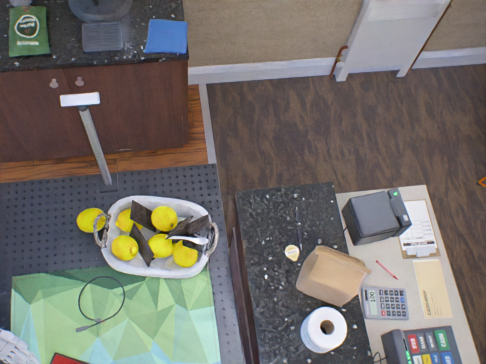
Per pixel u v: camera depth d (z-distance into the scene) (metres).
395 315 1.674
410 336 1.619
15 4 1.950
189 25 2.496
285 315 1.567
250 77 2.918
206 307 1.632
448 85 3.022
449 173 2.787
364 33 2.622
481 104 2.983
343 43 2.780
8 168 2.626
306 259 1.578
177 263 1.633
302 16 2.545
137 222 1.640
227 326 1.614
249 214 1.691
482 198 2.739
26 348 1.460
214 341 1.592
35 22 1.887
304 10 2.509
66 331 1.574
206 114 2.831
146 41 1.943
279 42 2.701
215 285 1.663
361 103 2.930
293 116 2.865
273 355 1.518
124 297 1.623
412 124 2.897
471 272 2.569
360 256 1.764
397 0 2.439
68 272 1.647
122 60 1.906
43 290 1.619
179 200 1.682
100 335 1.576
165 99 2.221
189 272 1.588
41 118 2.225
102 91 2.110
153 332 1.590
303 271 1.566
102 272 1.654
